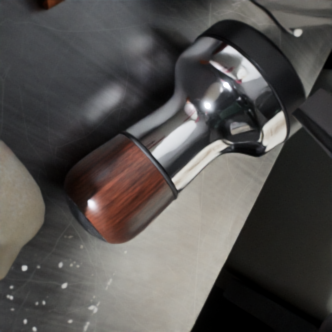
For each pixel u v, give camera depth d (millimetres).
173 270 226
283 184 414
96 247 198
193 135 168
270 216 409
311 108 80
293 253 379
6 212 136
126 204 159
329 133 68
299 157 415
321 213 377
